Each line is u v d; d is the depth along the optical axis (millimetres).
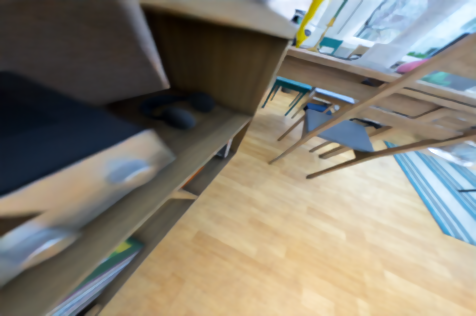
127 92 353
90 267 124
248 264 501
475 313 520
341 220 702
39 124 111
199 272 461
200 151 255
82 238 137
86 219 133
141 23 289
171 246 497
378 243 649
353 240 637
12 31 180
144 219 162
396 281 548
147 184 190
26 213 84
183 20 247
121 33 272
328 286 497
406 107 539
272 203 699
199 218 583
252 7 81
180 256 482
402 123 348
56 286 112
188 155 242
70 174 93
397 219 771
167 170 212
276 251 547
